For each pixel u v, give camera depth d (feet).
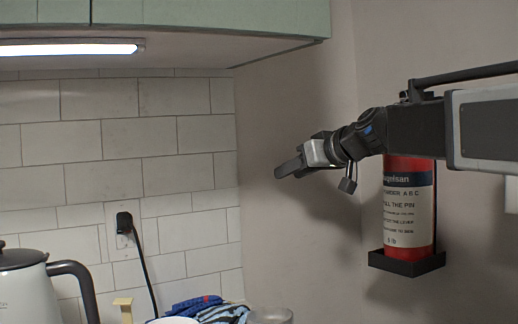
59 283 2.535
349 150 2.675
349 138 2.643
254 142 3.225
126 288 2.758
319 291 3.578
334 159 2.784
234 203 3.143
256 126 3.230
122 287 2.744
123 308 2.113
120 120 2.717
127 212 2.717
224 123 3.085
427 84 2.036
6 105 2.352
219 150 3.072
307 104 3.455
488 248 2.725
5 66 2.196
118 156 2.718
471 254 2.845
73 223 2.581
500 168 1.410
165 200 2.884
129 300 2.078
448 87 2.929
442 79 1.907
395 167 2.894
